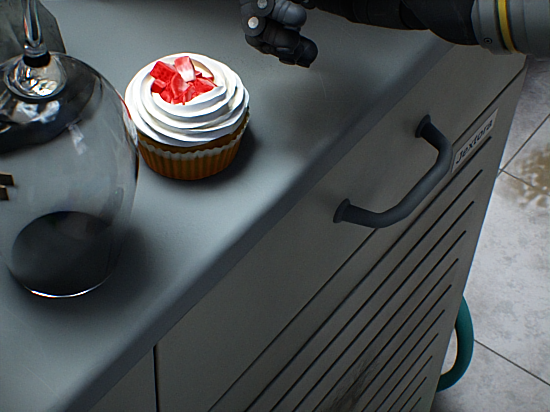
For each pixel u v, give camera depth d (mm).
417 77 718
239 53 696
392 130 763
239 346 721
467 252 1139
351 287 863
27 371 539
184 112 594
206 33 707
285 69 689
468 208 1043
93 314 563
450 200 972
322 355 879
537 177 1944
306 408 914
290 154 642
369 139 734
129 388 610
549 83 2104
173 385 660
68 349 549
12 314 560
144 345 572
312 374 881
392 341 1047
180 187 622
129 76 678
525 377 1675
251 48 700
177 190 620
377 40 711
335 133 657
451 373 1532
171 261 588
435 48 720
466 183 989
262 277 695
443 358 1307
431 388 1336
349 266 832
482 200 1083
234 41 703
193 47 698
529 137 2009
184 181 625
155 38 701
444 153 789
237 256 616
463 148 933
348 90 680
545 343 1718
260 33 578
